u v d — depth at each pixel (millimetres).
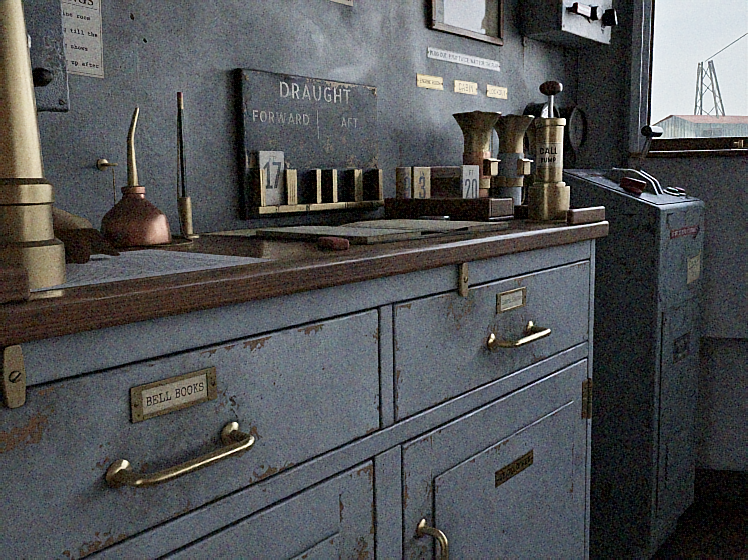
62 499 541
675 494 1886
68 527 546
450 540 952
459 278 927
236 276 629
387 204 1373
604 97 2113
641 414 1750
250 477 682
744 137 2040
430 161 1591
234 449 614
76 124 972
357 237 878
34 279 545
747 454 2183
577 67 2109
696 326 1928
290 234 960
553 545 1196
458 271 929
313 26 1292
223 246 878
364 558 822
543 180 1208
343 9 1348
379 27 1429
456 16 1620
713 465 2202
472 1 1664
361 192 1367
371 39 1414
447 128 1632
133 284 566
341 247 805
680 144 2067
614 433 1797
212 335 636
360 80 1398
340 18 1344
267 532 704
